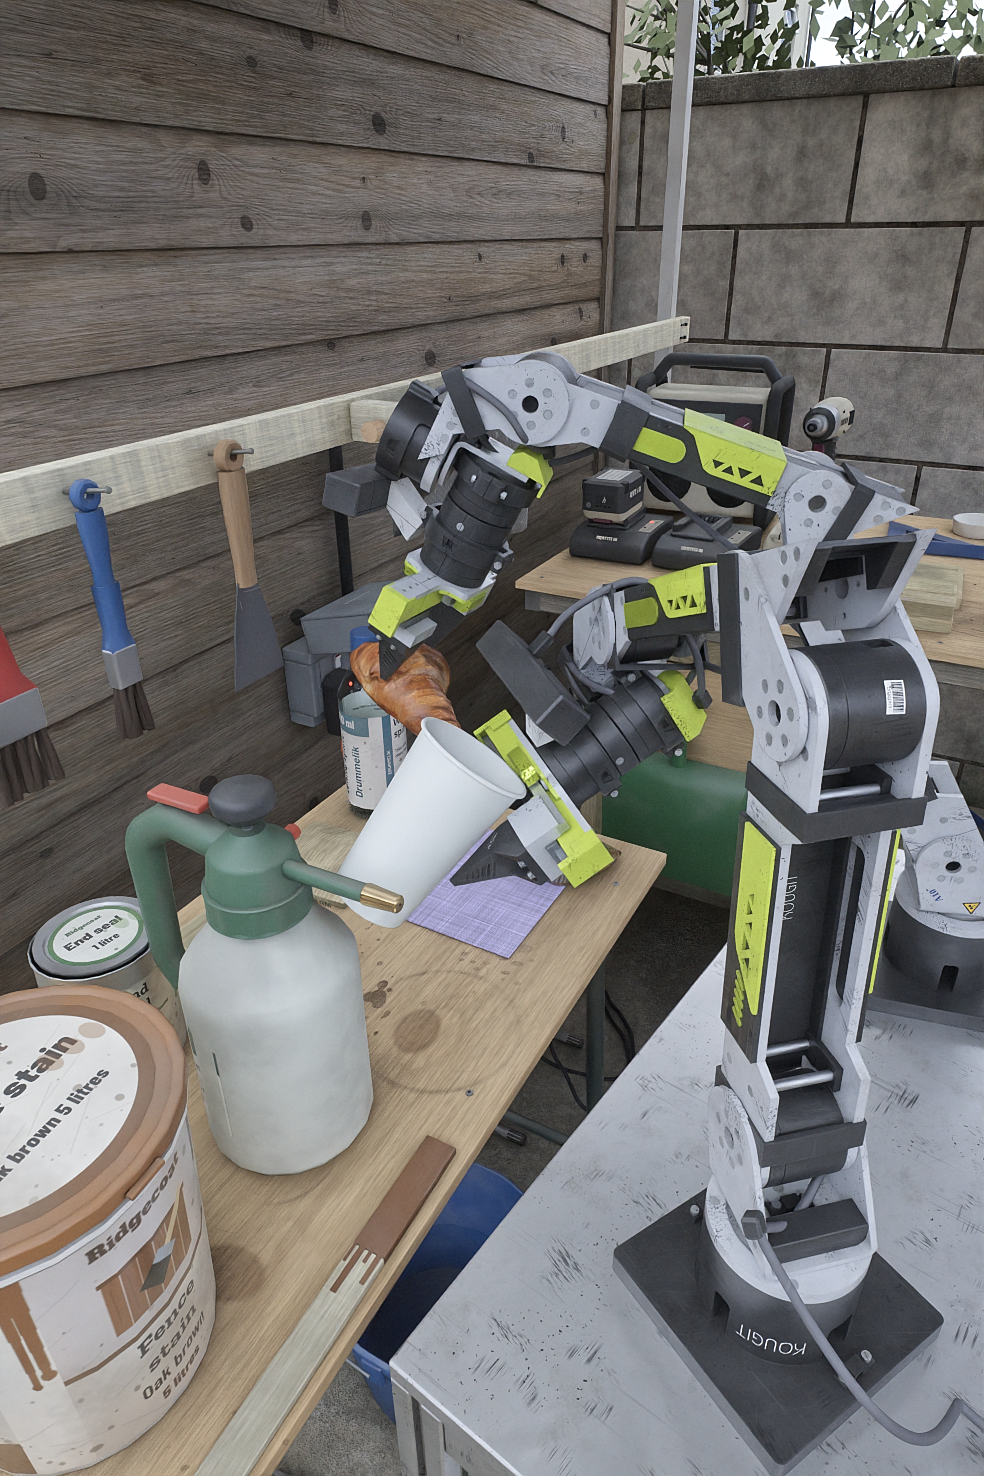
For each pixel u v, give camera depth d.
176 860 1.305
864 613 0.443
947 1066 0.743
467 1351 0.558
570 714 0.586
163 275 1.072
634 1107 0.711
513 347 1.811
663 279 1.856
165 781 1.252
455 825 0.632
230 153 1.119
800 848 0.482
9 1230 0.443
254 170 1.155
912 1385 0.539
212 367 1.171
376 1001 0.866
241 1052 0.635
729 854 1.478
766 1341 0.529
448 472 0.703
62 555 1.037
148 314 1.066
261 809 0.600
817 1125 0.511
